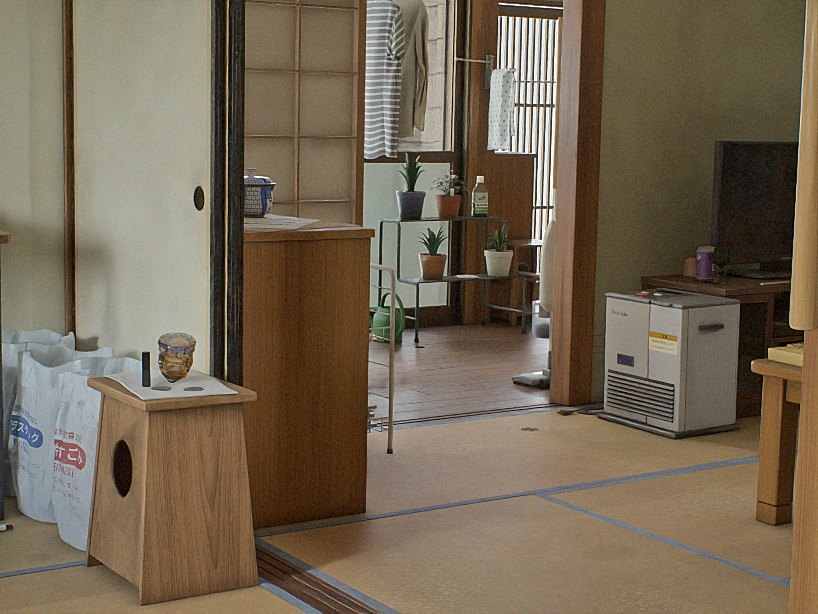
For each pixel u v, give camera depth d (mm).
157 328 3937
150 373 3370
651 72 5648
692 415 5106
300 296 3857
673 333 5060
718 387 5160
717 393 5161
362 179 4997
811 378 2046
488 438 5018
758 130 6005
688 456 4813
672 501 4241
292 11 4807
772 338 5520
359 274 3950
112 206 4151
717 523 4020
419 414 5395
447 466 4606
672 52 5696
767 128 6032
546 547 3761
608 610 3290
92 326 4327
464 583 3458
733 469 4647
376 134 6896
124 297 4114
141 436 3275
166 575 3282
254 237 3752
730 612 3294
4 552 3622
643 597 3384
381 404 5564
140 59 3935
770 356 4009
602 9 5457
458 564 3603
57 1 4336
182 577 3303
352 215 5013
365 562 3603
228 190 3609
